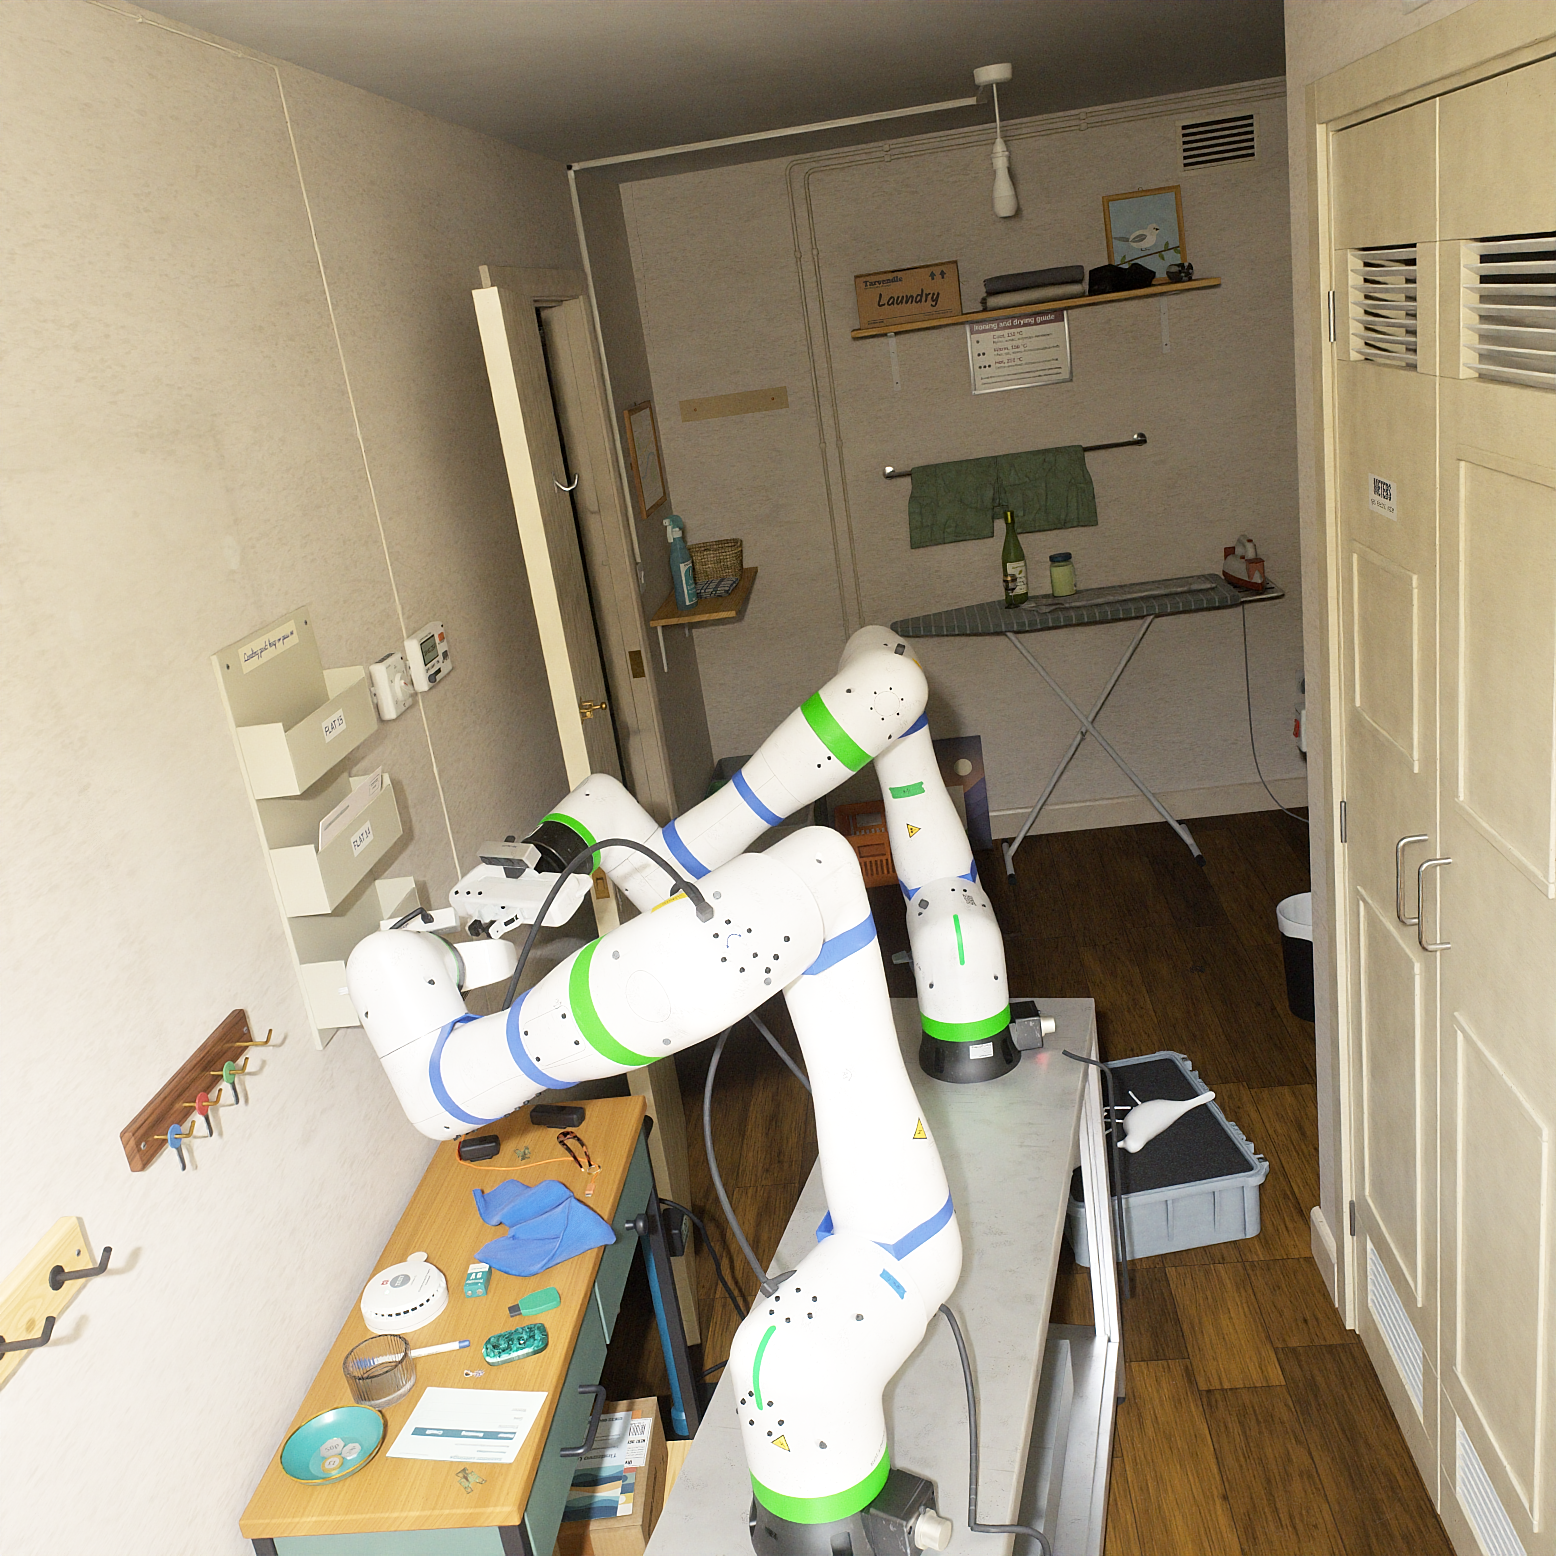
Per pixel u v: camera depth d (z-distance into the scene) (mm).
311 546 2003
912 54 2903
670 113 3218
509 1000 1539
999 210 3332
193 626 1661
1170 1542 2278
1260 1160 2929
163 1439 1429
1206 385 4674
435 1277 1799
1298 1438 2437
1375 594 2044
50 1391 1270
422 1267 1819
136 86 1667
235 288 1860
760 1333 1319
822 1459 1317
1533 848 1583
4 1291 1208
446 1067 1465
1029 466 4701
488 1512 1474
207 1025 1595
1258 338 4616
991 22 2670
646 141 3647
